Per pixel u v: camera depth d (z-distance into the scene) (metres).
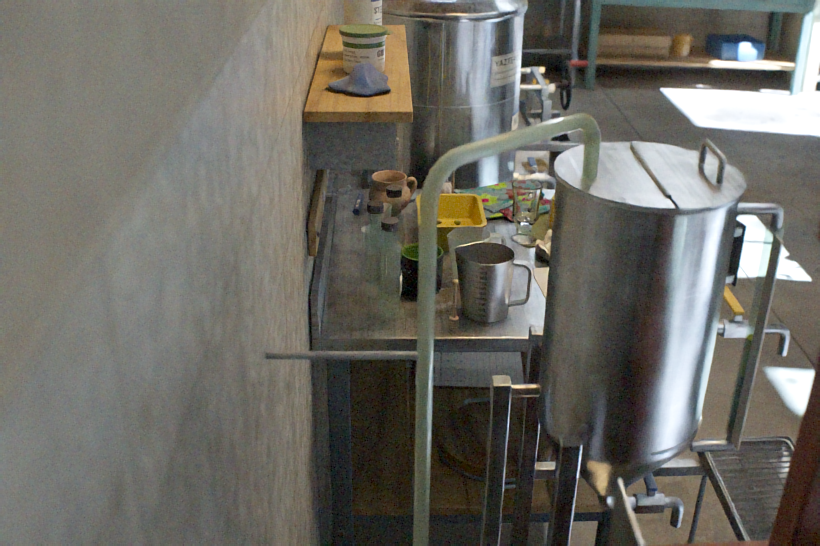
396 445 2.298
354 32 1.867
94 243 0.472
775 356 3.458
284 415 1.384
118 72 0.515
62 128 0.424
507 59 2.677
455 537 2.571
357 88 1.759
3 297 0.355
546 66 7.417
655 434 1.337
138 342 0.559
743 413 1.359
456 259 1.924
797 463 0.915
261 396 1.126
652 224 1.189
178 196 0.670
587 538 2.568
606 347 1.285
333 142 1.784
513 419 2.318
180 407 0.675
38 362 0.391
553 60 7.396
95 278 0.473
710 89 6.958
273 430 1.245
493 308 1.909
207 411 0.779
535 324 1.921
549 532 1.374
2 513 0.348
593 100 6.579
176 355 0.663
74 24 0.438
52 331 0.409
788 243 4.403
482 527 1.562
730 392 3.236
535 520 2.121
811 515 0.906
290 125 1.470
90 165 0.466
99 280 0.480
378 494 2.128
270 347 1.219
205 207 0.773
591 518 2.124
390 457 2.254
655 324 1.252
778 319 3.719
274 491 1.249
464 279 1.907
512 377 2.575
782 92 6.958
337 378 1.925
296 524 1.554
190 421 0.709
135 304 0.552
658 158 1.344
